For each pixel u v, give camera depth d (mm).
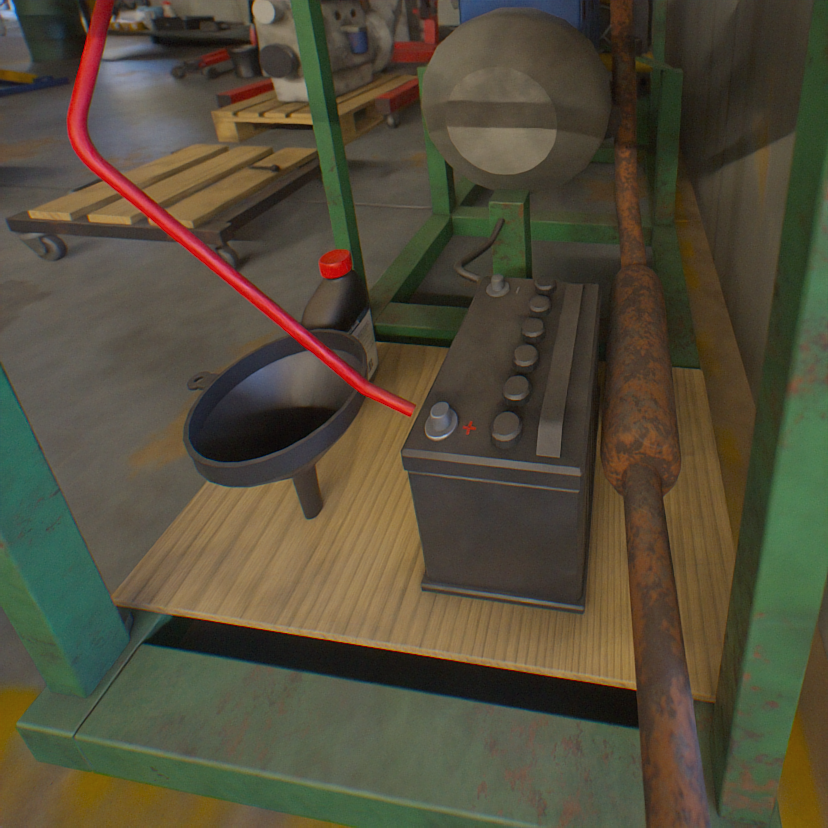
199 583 487
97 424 765
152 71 3527
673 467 471
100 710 410
